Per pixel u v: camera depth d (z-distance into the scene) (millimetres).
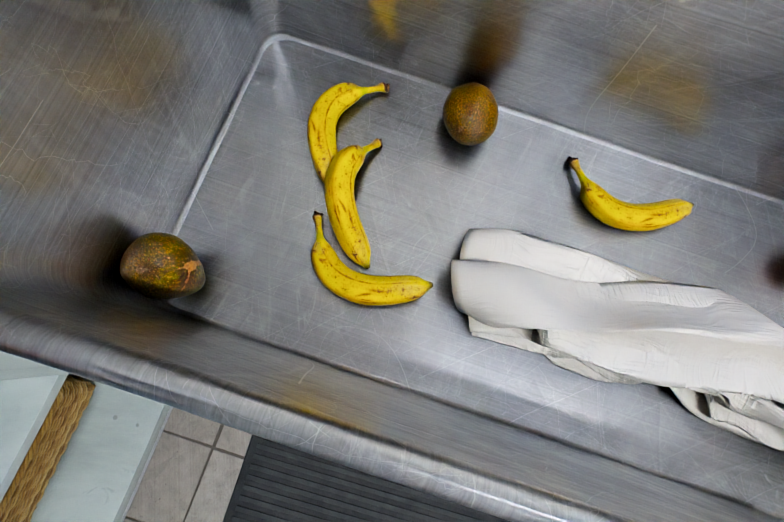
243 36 533
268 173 546
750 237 577
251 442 1041
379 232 540
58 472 854
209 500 1013
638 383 495
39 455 777
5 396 555
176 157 479
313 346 505
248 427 218
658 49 438
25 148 309
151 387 216
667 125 529
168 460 1024
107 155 382
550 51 481
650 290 474
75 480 853
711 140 530
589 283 489
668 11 400
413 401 435
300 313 512
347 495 1030
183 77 448
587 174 579
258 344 469
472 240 514
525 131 586
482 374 512
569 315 441
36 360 219
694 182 589
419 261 536
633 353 448
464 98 507
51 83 312
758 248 575
